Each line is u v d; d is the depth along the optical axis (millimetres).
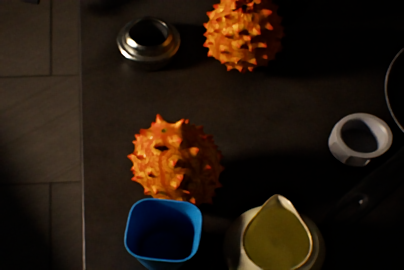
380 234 722
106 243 702
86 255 695
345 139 766
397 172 708
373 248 715
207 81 796
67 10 1720
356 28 842
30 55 1654
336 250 712
